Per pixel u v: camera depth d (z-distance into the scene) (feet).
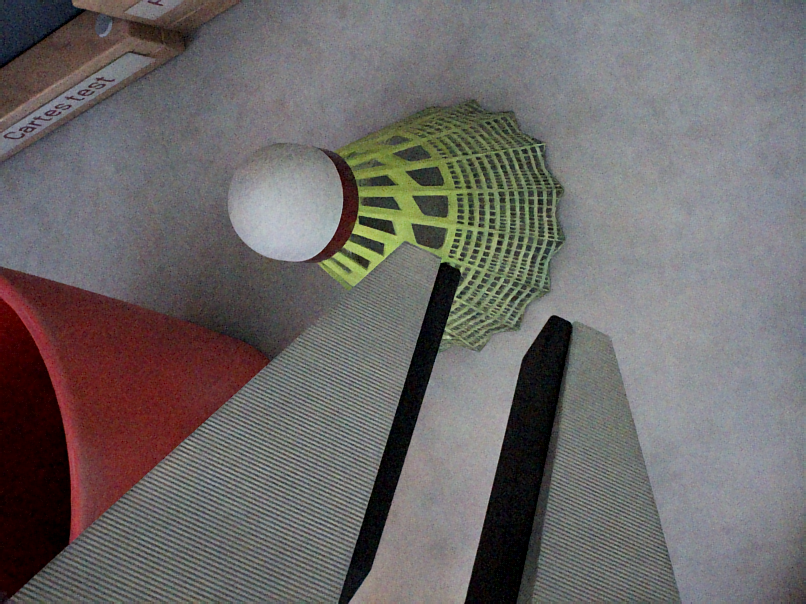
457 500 1.148
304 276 1.262
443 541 1.155
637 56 1.064
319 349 0.320
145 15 1.305
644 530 0.317
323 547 0.275
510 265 1.127
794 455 0.971
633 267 1.059
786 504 0.973
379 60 1.221
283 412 0.299
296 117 1.278
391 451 0.313
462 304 1.155
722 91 1.019
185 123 1.368
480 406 1.139
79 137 1.468
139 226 1.402
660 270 1.045
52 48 1.382
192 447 0.281
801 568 0.963
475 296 1.147
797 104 0.982
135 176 1.409
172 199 1.374
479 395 1.140
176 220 1.369
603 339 0.368
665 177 1.045
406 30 1.204
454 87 1.170
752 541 0.987
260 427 0.293
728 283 1.010
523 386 0.362
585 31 1.094
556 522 0.307
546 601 0.288
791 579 0.967
